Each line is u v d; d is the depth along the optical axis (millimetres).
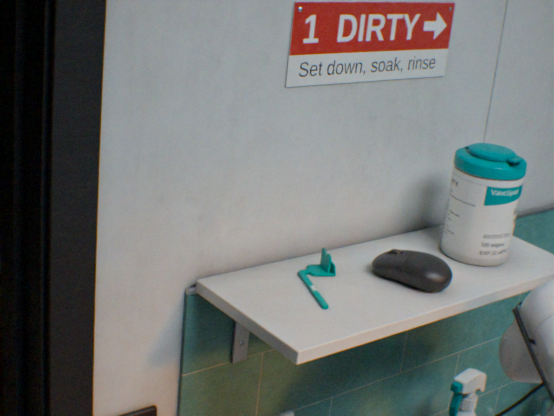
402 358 1521
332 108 1240
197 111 1104
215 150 1141
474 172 1273
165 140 1090
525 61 1469
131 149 1065
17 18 975
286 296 1162
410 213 1416
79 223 1042
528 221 1617
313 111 1220
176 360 1220
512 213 1300
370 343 1453
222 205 1178
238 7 1089
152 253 1135
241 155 1170
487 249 1304
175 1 1033
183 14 1045
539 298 1120
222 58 1100
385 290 1208
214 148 1139
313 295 1172
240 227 1210
